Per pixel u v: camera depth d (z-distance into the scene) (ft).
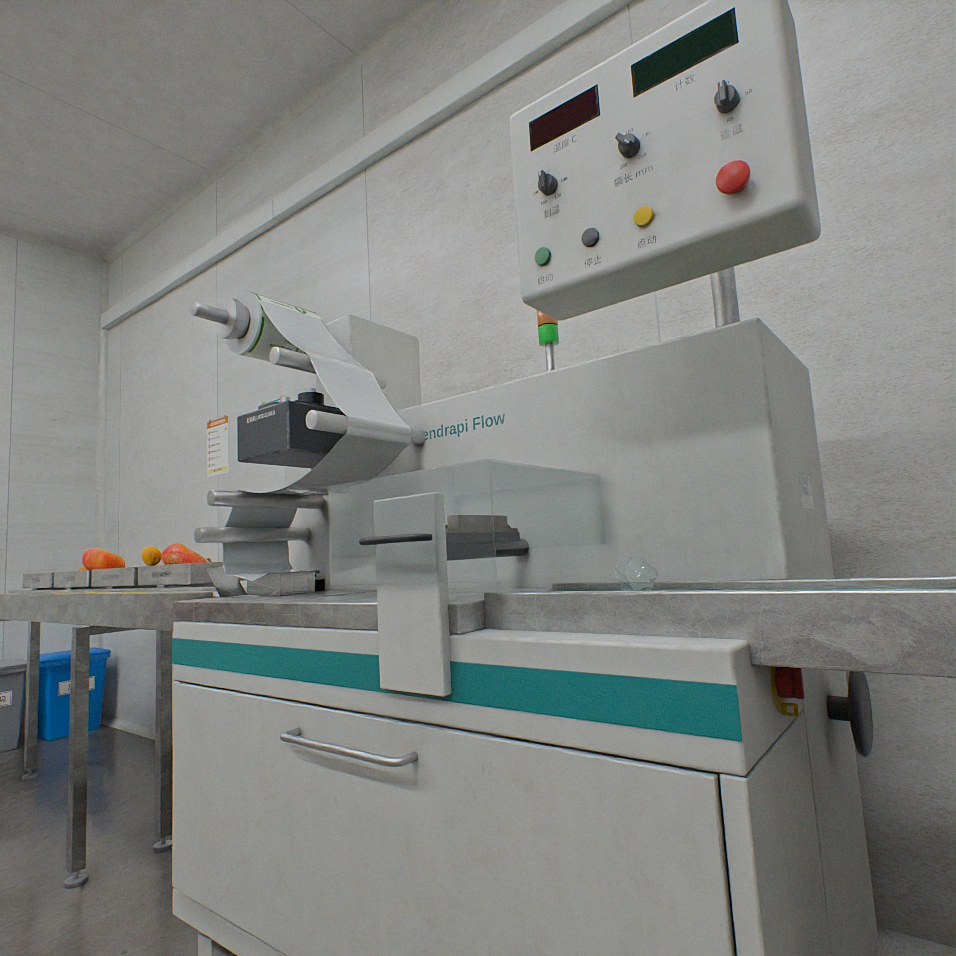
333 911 3.496
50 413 12.878
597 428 3.831
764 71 2.450
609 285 2.960
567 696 2.674
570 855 2.608
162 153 10.597
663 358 3.594
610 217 2.835
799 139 2.398
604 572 3.744
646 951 2.386
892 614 2.154
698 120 2.605
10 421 12.310
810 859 2.802
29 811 8.030
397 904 3.199
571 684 2.666
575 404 3.937
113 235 13.087
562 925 2.612
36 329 12.855
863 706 3.456
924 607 2.099
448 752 3.049
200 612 4.616
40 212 12.117
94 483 13.383
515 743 2.814
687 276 2.907
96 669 12.065
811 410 4.233
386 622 3.301
